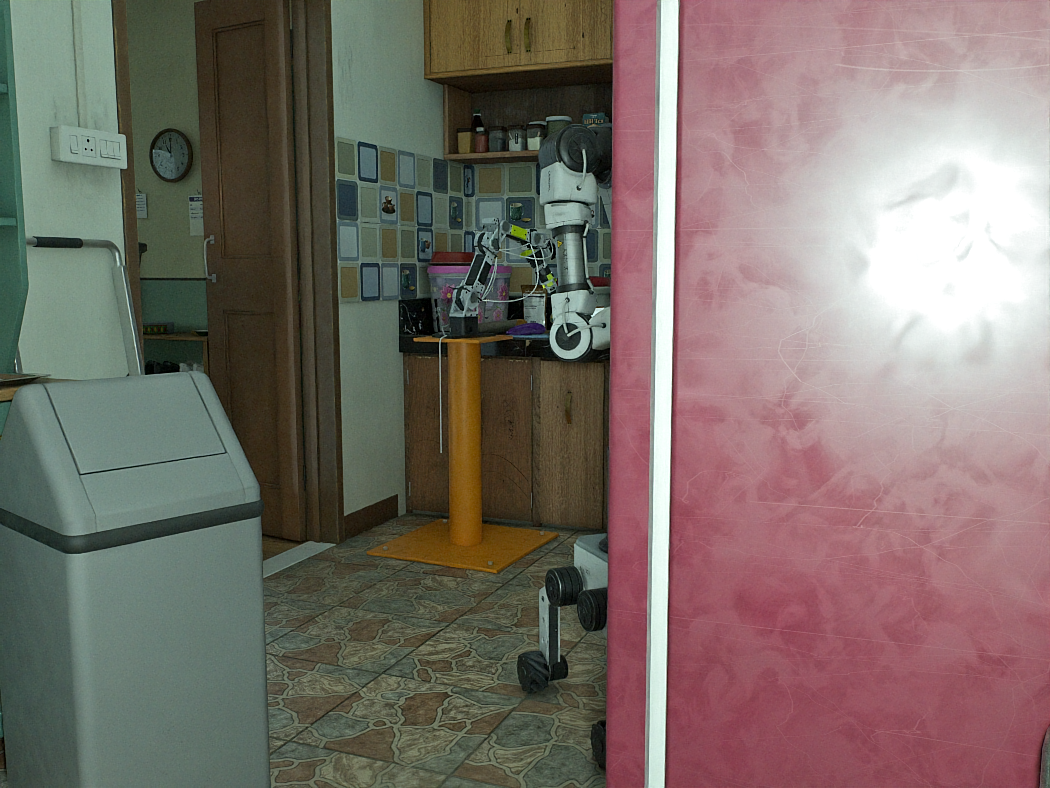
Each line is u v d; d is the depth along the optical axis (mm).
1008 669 638
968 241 617
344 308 3747
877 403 649
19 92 2388
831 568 673
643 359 705
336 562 3548
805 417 667
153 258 5423
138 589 1630
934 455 640
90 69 2582
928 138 618
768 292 667
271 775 2055
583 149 2016
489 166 4604
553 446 3957
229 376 3912
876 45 623
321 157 3595
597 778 2042
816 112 641
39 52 2435
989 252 613
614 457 723
